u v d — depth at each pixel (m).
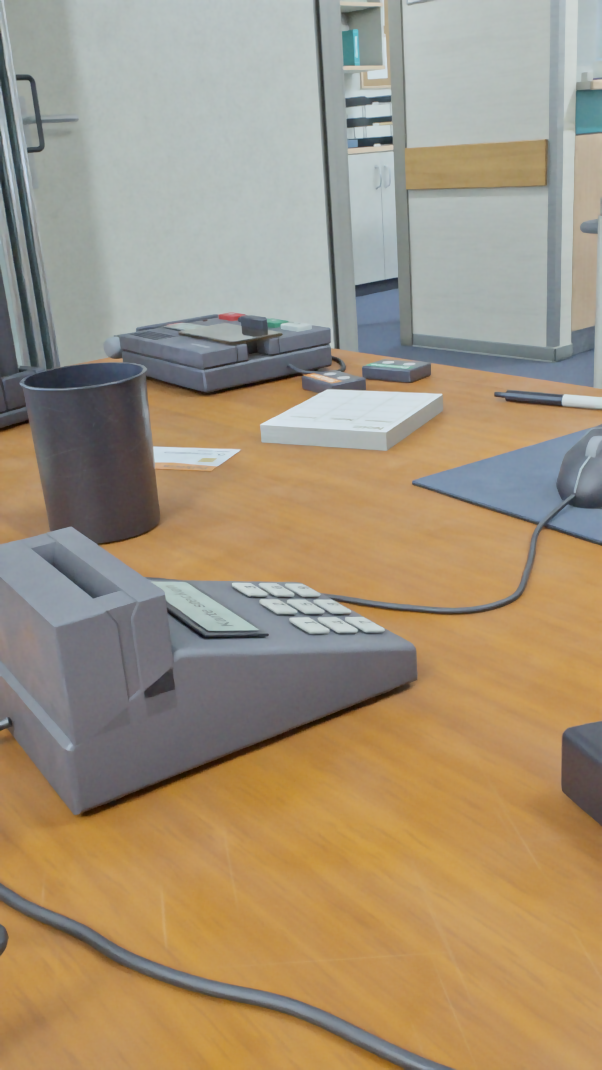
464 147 4.525
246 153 3.029
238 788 0.376
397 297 6.681
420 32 4.555
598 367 2.151
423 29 4.539
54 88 2.598
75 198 2.697
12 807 0.375
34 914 0.317
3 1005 0.288
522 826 0.344
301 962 0.294
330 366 1.071
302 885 0.325
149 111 2.789
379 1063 0.261
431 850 0.336
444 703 0.422
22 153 2.213
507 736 0.396
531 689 0.427
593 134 4.359
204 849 0.345
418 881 0.323
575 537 0.581
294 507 0.663
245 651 0.382
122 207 2.794
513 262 4.531
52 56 2.578
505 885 0.318
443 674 0.445
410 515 0.634
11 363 0.915
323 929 0.306
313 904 0.316
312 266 3.291
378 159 6.648
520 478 0.676
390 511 0.643
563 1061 0.257
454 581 0.536
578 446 0.634
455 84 4.495
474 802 0.358
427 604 0.512
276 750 0.398
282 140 3.107
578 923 0.301
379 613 0.506
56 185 2.655
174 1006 0.283
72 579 0.396
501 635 0.475
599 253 2.075
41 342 2.334
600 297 2.102
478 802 0.358
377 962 0.292
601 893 0.312
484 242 4.615
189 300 3.003
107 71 2.684
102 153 2.722
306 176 3.198
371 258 6.794
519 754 0.384
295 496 0.684
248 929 0.308
